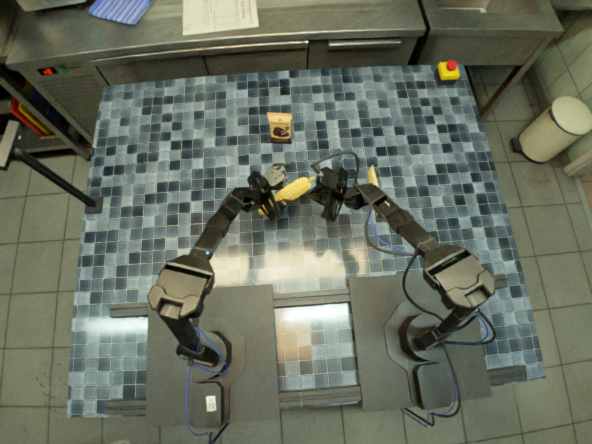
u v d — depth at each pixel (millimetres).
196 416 881
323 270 1105
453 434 1611
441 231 1147
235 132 1262
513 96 2235
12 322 1762
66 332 1752
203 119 1279
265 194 931
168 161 1224
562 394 1661
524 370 971
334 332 1046
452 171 1217
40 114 1598
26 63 1274
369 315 1017
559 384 1677
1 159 751
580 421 1616
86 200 1102
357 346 990
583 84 1849
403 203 1178
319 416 1641
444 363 966
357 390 958
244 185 1196
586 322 1774
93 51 1271
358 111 1292
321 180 839
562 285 1839
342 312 1065
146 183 1198
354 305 1026
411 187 1196
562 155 2068
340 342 1037
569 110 1746
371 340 995
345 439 1608
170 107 1297
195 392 899
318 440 1607
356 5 1341
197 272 666
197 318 656
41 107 1601
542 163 2068
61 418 1618
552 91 2102
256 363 974
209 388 903
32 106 1536
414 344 914
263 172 1211
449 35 1342
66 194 1999
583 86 1851
